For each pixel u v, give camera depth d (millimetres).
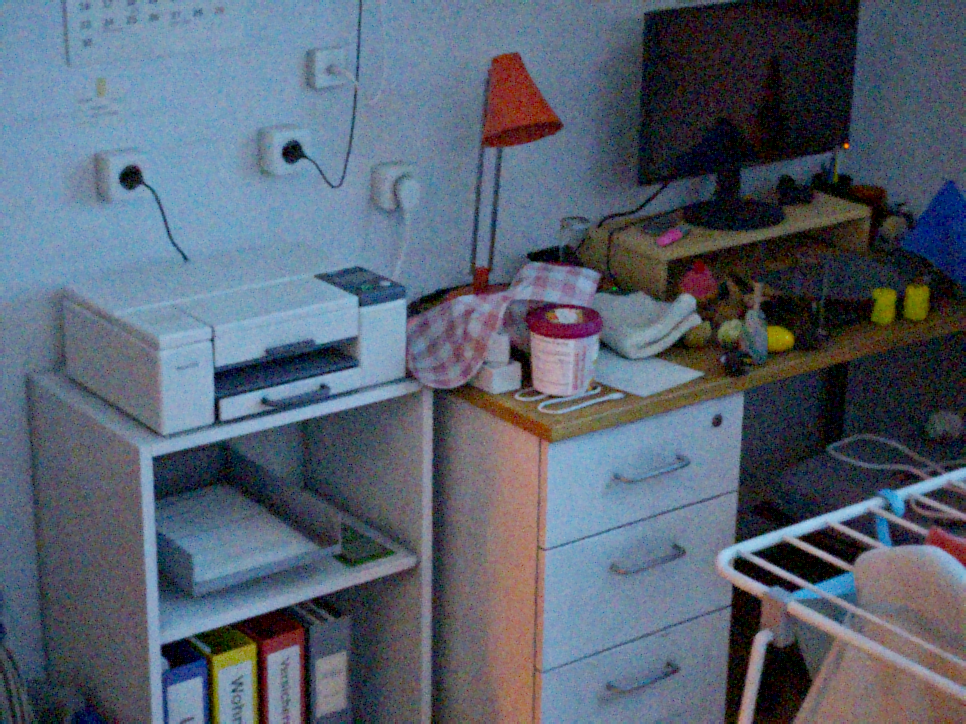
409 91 3379
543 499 3001
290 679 3132
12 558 3169
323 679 3185
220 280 3042
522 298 3201
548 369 3033
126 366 2889
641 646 3212
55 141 3013
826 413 4116
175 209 3170
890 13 3892
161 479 3256
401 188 3342
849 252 3785
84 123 3033
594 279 3234
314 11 3223
